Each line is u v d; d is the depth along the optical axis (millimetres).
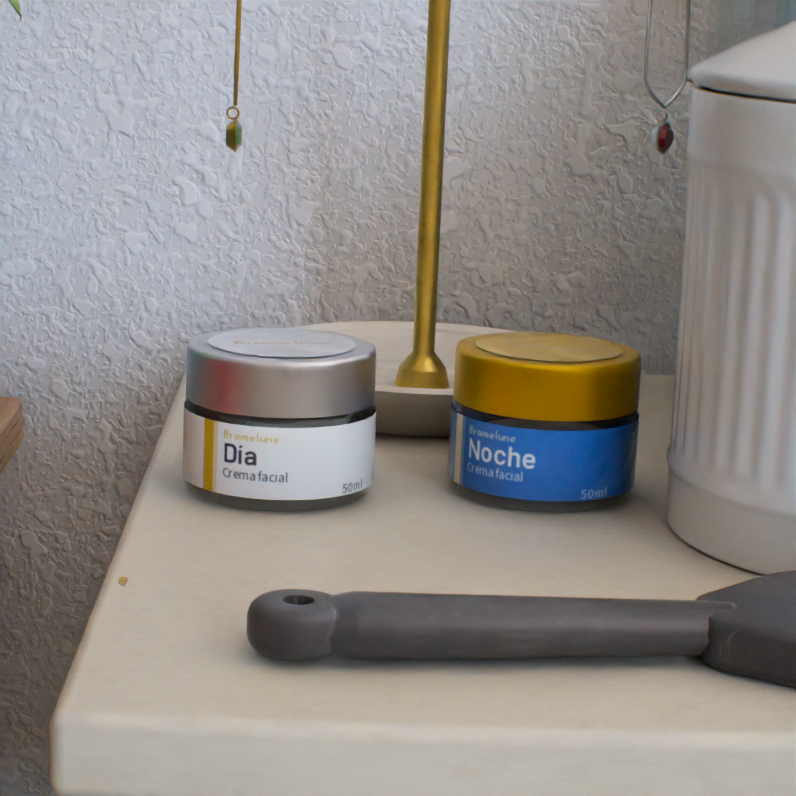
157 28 859
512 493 644
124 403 894
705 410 602
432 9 753
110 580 560
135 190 873
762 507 583
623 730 466
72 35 858
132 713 463
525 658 512
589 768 465
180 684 483
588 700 484
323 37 861
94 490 902
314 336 663
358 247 881
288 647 494
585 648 503
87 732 460
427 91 760
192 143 870
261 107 867
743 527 591
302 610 496
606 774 465
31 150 869
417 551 600
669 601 515
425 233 771
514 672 501
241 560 583
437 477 685
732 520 594
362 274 883
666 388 844
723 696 490
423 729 464
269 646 496
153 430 896
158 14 857
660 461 720
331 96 867
